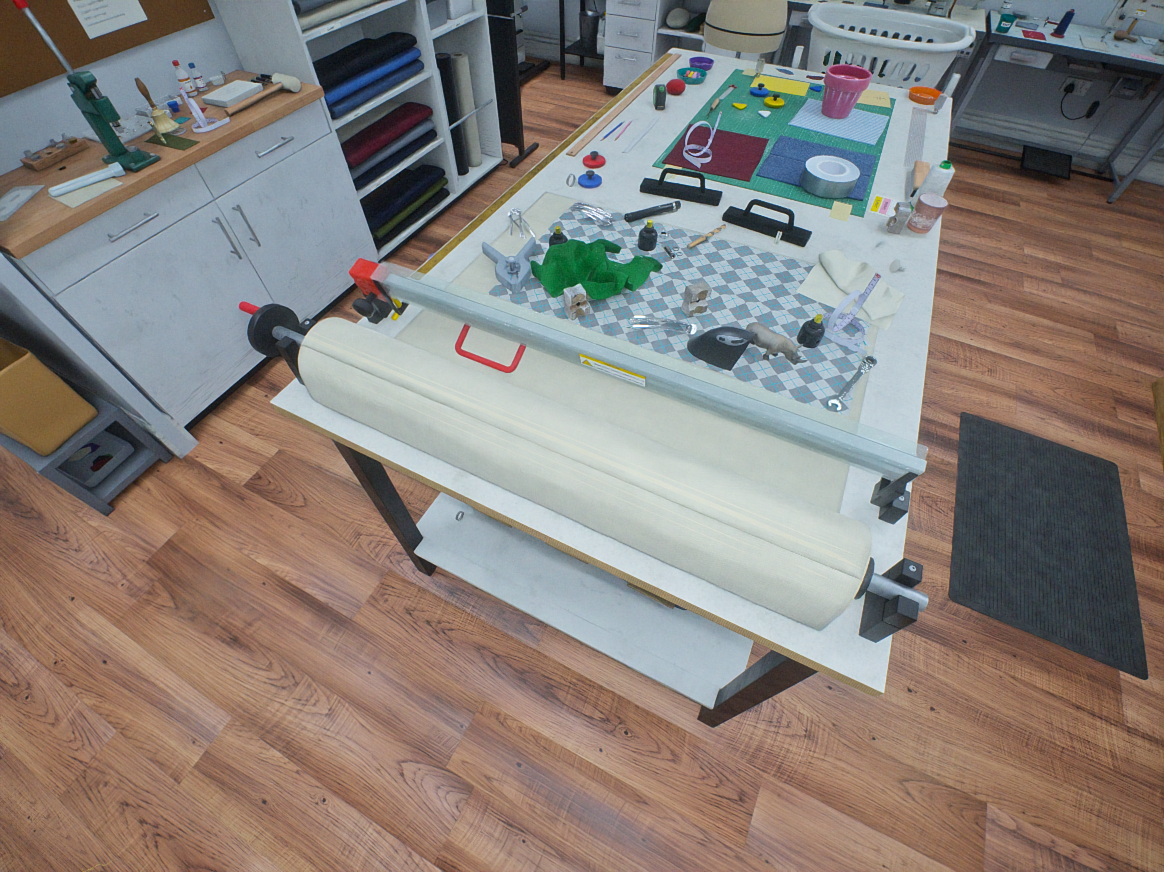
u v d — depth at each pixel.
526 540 1.521
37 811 1.291
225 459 1.972
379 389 0.794
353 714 1.444
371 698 1.469
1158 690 1.454
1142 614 1.590
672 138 1.583
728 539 0.640
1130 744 1.373
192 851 1.250
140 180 1.511
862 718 1.430
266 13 1.828
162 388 1.837
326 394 0.861
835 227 1.283
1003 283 2.617
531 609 1.398
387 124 2.482
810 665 0.686
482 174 3.158
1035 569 1.682
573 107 3.934
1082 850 1.235
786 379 0.967
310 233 2.164
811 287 1.127
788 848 1.256
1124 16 2.587
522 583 1.442
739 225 1.280
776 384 0.960
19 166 1.587
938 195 1.236
